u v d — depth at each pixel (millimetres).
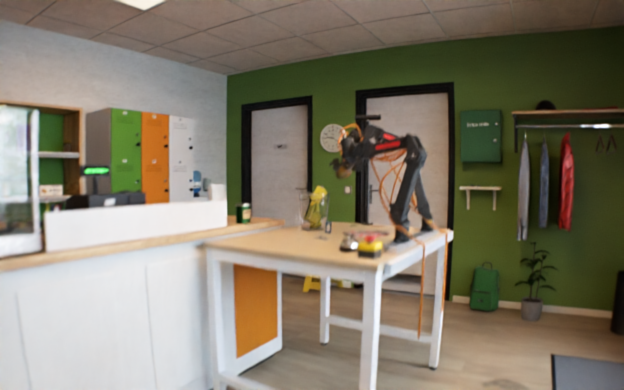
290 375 2294
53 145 3146
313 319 3281
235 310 2145
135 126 3376
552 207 3127
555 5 2488
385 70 3879
